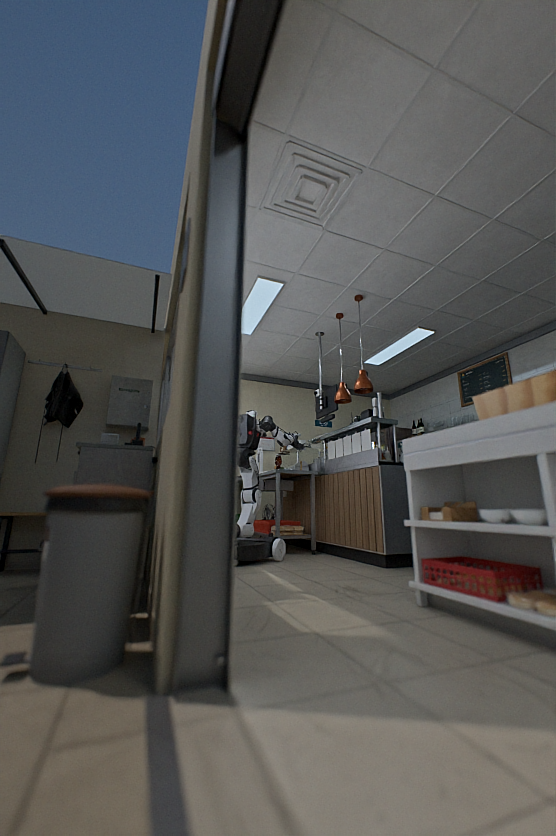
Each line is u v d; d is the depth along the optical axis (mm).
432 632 1436
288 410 6277
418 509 1941
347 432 3845
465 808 592
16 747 732
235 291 1293
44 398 3116
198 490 1087
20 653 1083
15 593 2016
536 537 1699
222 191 1373
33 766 679
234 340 1247
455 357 5392
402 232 2955
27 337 3176
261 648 1258
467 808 592
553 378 1350
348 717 847
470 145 2250
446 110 2053
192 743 749
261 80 1253
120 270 2548
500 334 4672
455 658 1188
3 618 1568
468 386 5420
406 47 1775
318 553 3911
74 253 2367
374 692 963
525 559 1736
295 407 6342
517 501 1800
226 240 1328
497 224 2871
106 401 3296
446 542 1959
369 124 2132
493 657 1198
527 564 1725
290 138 2211
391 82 1921
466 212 2758
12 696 928
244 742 754
